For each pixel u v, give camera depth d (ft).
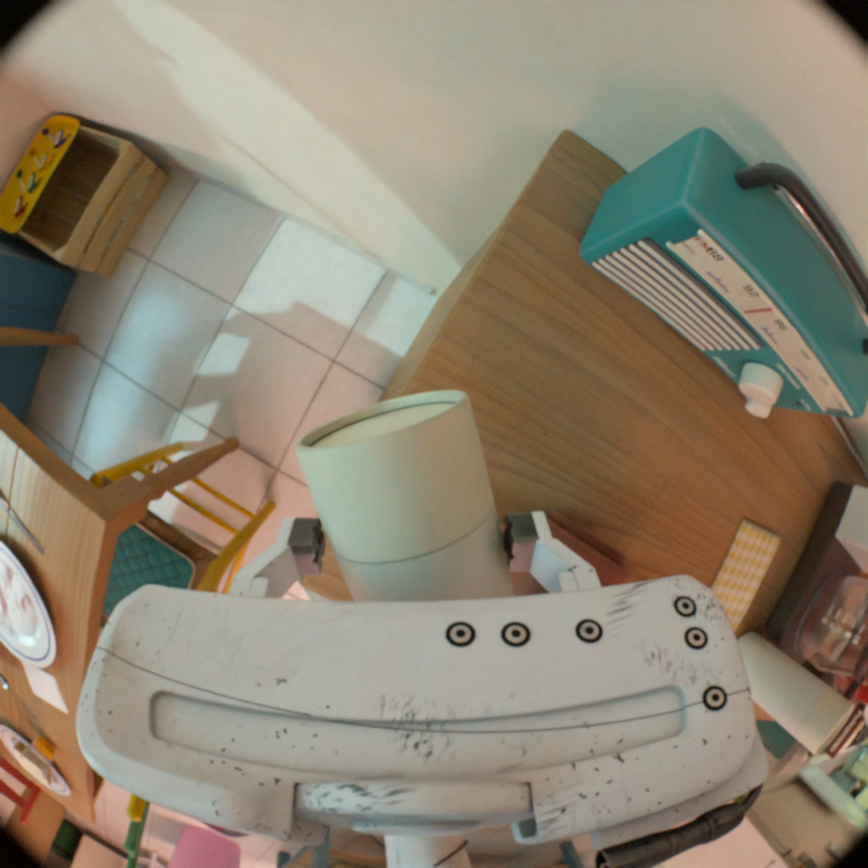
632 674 0.307
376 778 0.241
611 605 0.372
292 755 0.257
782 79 0.368
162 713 0.265
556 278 1.010
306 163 2.096
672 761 0.228
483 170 1.431
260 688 0.299
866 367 0.668
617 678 0.306
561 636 0.348
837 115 0.331
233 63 1.158
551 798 0.221
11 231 2.177
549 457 1.075
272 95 1.393
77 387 3.429
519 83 0.864
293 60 1.078
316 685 0.308
